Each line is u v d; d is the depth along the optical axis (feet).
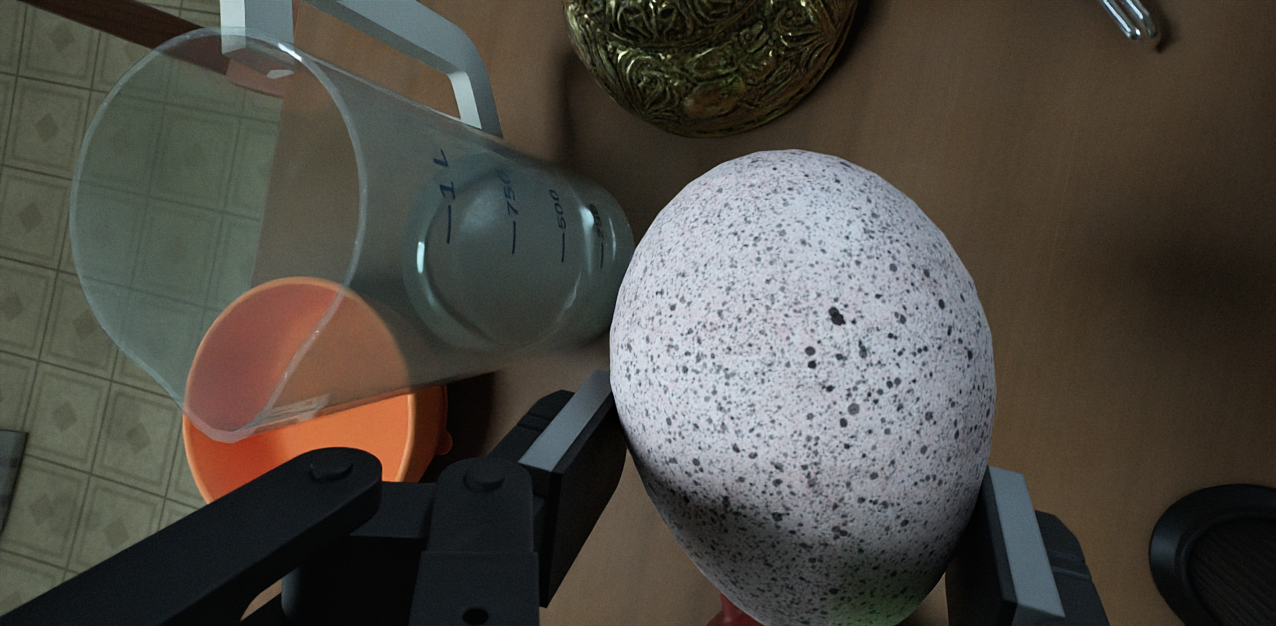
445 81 1.427
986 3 1.153
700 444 0.386
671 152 1.290
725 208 0.401
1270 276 1.039
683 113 1.164
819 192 0.396
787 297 0.370
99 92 4.821
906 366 0.368
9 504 4.861
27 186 4.958
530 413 0.462
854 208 0.392
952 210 1.154
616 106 1.323
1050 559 0.397
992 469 0.440
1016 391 1.118
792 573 0.394
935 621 1.139
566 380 1.330
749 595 0.419
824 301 0.368
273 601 0.379
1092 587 0.382
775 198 0.395
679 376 0.387
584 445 0.414
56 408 4.815
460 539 0.330
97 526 4.679
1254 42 1.057
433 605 0.272
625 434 0.441
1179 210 1.070
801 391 0.364
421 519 0.365
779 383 0.366
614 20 1.030
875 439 0.367
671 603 1.258
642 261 0.427
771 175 0.408
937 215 1.160
